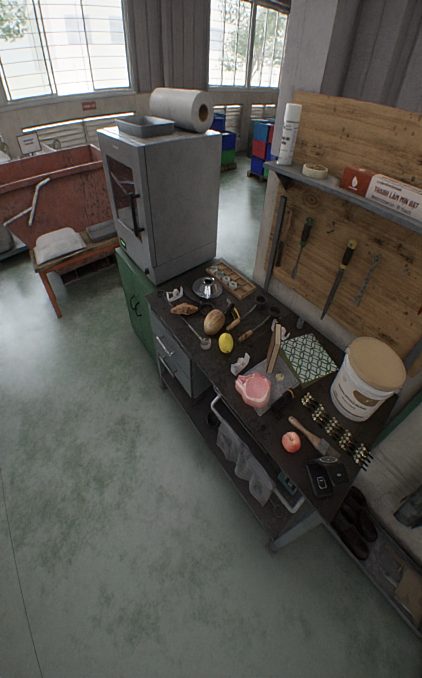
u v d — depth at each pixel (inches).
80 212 102.52
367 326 41.10
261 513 51.73
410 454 42.93
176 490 60.30
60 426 69.54
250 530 55.15
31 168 108.84
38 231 95.12
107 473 62.09
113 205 64.14
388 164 30.17
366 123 30.34
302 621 44.55
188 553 51.98
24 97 152.00
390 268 34.81
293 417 37.87
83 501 57.50
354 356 34.73
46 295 108.49
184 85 224.64
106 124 195.56
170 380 73.29
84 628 42.54
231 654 41.40
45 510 55.50
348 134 32.64
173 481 61.64
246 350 47.07
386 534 52.84
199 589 47.92
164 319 51.95
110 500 58.07
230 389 41.42
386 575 48.46
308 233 42.36
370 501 55.58
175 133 50.44
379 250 35.19
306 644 42.19
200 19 201.51
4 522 52.84
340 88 36.33
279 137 41.82
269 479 34.14
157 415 73.25
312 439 35.53
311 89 34.51
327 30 29.62
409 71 28.71
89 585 47.15
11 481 58.91
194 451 66.77
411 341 35.86
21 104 151.17
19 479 59.42
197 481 61.85
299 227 45.02
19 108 150.84
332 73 33.42
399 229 31.99
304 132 37.53
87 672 38.33
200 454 66.30
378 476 51.07
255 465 35.51
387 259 34.71
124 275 75.58
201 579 49.04
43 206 91.96
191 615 45.12
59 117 169.92
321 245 42.75
